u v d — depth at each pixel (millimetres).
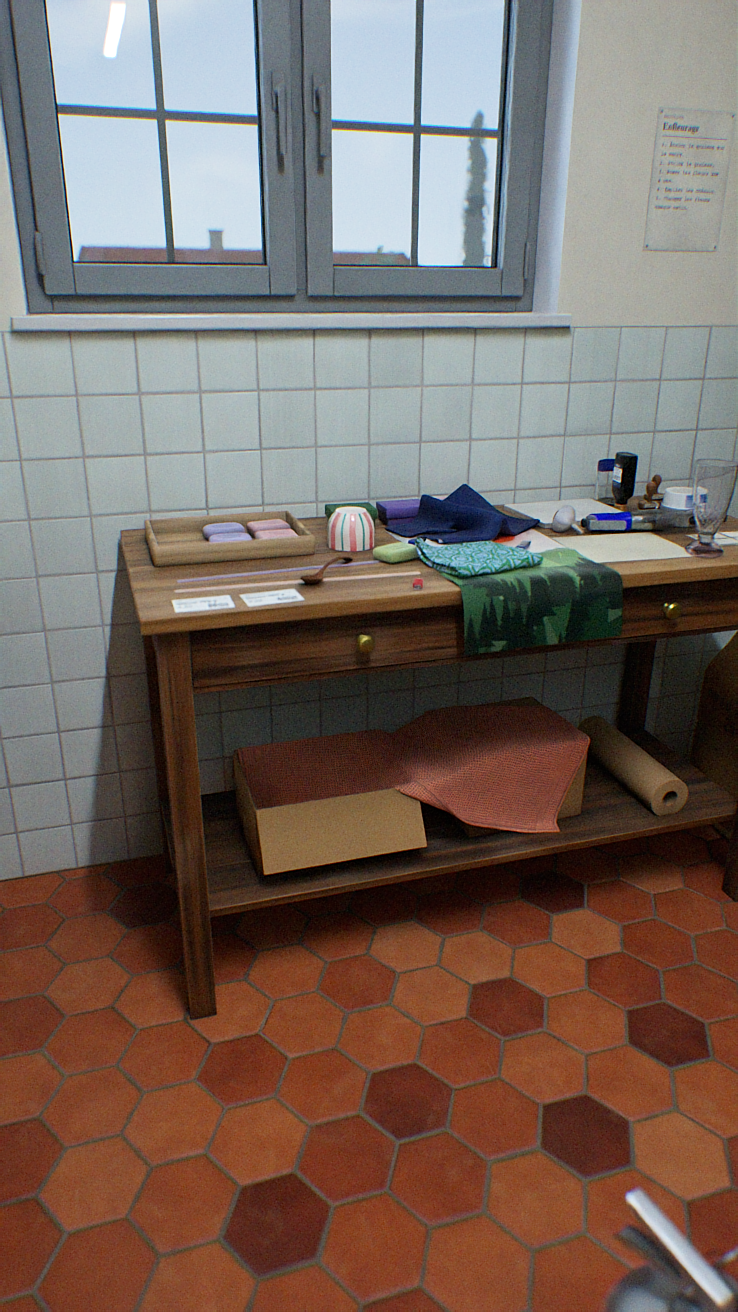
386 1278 1355
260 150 1962
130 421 1955
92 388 1908
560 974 1960
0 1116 1617
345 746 2162
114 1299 1325
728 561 1799
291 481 2108
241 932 2083
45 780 2198
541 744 2042
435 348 2094
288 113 1920
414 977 1949
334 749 2156
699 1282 875
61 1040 1781
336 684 2340
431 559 1740
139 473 2000
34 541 1987
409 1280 1352
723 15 2013
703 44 2023
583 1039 1789
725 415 2391
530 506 2195
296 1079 1696
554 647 1771
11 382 1859
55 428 1915
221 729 2290
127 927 2100
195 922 1747
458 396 2153
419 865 1957
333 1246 1400
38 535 1984
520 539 1949
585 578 1692
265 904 1851
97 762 2221
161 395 1955
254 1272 1364
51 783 2206
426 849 2013
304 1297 1329
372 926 2105
